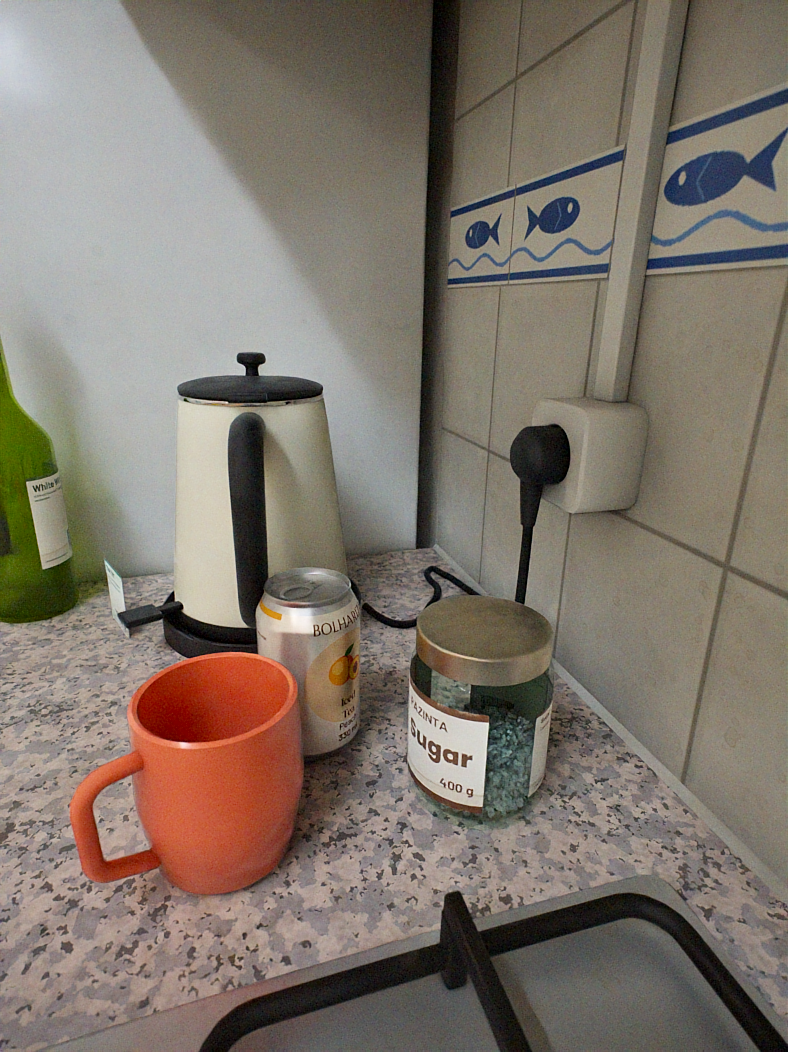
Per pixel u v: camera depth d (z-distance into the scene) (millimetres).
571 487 400
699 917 314
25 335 592
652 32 350
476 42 573
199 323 630
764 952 299
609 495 401
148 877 330
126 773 288
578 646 490
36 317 589
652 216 373
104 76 548
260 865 318
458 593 655
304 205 623
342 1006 266
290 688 325
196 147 583
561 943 293
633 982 278
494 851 347
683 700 384
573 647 497
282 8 569
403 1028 259
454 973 268
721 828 363
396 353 697
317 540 521
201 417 479
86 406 625
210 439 479
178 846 299
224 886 313
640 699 423
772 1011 270
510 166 531
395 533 769
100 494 656
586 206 436
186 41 557
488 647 336
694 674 374
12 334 589
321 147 611
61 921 307
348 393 696
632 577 420
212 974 284
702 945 276
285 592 391
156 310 615
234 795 293
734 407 330
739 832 353
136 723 295
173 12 548
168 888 324
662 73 348
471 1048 253
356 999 269
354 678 404
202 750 282
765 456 315
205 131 581
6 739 431
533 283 510
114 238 587
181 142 578
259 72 579
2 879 329
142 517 675
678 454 371
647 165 362
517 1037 217
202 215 601
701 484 356
